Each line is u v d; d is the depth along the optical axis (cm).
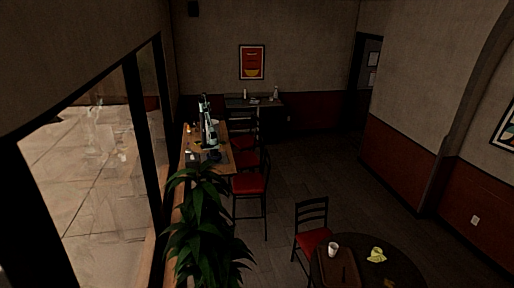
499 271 311.9
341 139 613.6
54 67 91.5
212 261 199.0
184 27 484.0
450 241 349.8
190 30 488.2
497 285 300.9
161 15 361.9
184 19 478.3
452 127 321.1
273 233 352.4
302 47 544.5
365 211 397.0
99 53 132.0
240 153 382.2
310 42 543.4
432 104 344.3
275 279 293.6
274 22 512.1
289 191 433.2
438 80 332.6
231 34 505.7
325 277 212.3
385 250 238.4
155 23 308.0
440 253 331.7
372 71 600.5
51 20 93.5
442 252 333.2
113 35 155.2
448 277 302.5
